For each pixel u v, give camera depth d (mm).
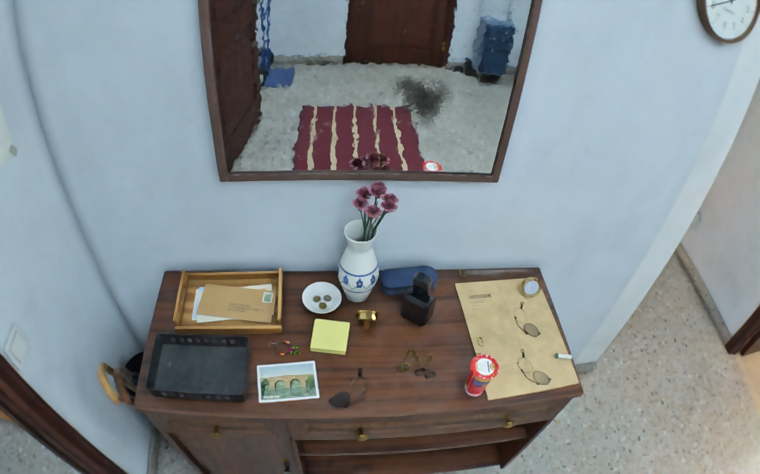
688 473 1614
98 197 1089
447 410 1071
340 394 1085
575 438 1803
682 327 2274
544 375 1146
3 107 714
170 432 1127
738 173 2073
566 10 838
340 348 1162
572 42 895
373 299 1303
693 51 889
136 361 1450
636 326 2273
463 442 1384
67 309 1064
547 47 906
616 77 959
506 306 1309
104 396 1240
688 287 2512
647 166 1167
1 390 694
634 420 1855
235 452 1299
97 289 1270
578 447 1770
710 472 1596
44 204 947
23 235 848
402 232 1284
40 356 892
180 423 1080
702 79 948
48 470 1423
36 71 791
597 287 1565
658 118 1046
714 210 2329
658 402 1921
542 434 1822
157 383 1040
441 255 1364
